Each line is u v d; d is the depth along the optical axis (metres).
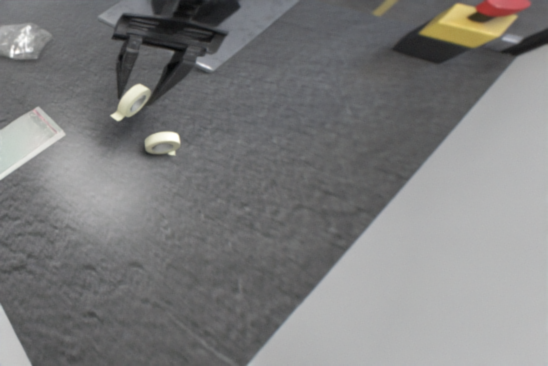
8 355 0.244
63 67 0.520
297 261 0.272
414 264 0.209
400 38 0.383
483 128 0.274
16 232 0.358
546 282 0.149
